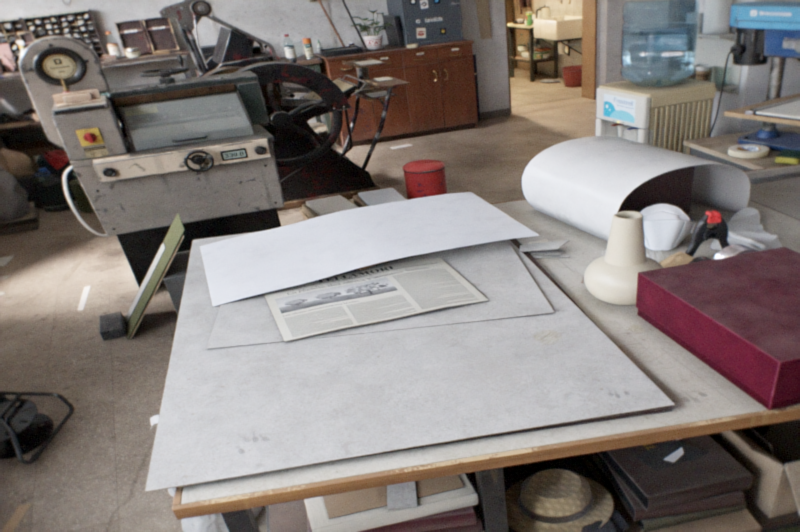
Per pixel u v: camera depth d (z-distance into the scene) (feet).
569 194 6.344
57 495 7.637
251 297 5.713
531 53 27.323
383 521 4.229
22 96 18.788
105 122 10.434
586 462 5.549
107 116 10.400
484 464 3.765
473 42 20.111
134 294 12.344
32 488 7.776
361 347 4.845
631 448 5.106
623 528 4.767
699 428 3.870
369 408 4.183
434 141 20.614
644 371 4.367
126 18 18.591
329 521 4.197
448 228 6.371
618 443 3.836
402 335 4.951
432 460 3.766
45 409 9.221
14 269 13.933
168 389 4.567
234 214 11.744
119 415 8.953
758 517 4.947
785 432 5.455
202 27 19.274
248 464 3.811
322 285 5.764
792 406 3.936
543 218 6.936
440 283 5.614
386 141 21.056
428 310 5.193
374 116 20.378
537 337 4.769
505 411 4.047
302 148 15.387
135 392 9.417
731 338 4.039
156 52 18.828
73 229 15.899
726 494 4.806
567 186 6.376
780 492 4.784
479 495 4.360
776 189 7.112
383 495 4.346
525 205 7.328
